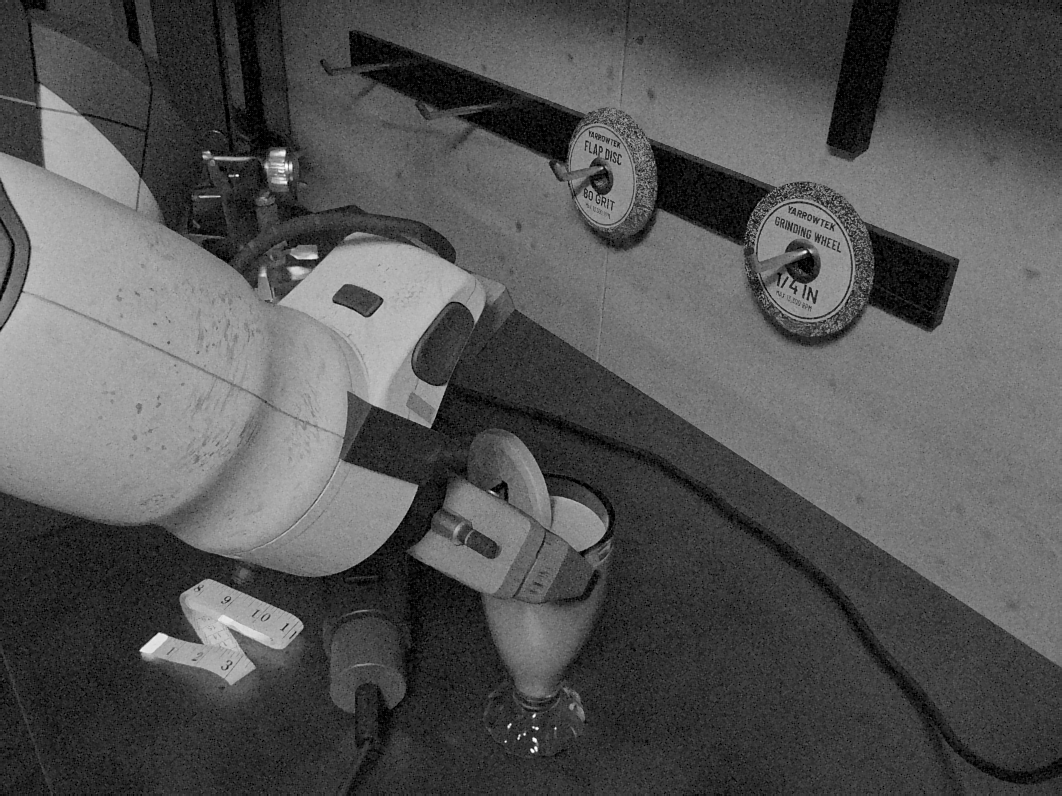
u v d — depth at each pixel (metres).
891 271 0.650
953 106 0.588
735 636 0.660
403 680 0.572
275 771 0.552
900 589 0.706
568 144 0.897
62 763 0.549
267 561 0.316
